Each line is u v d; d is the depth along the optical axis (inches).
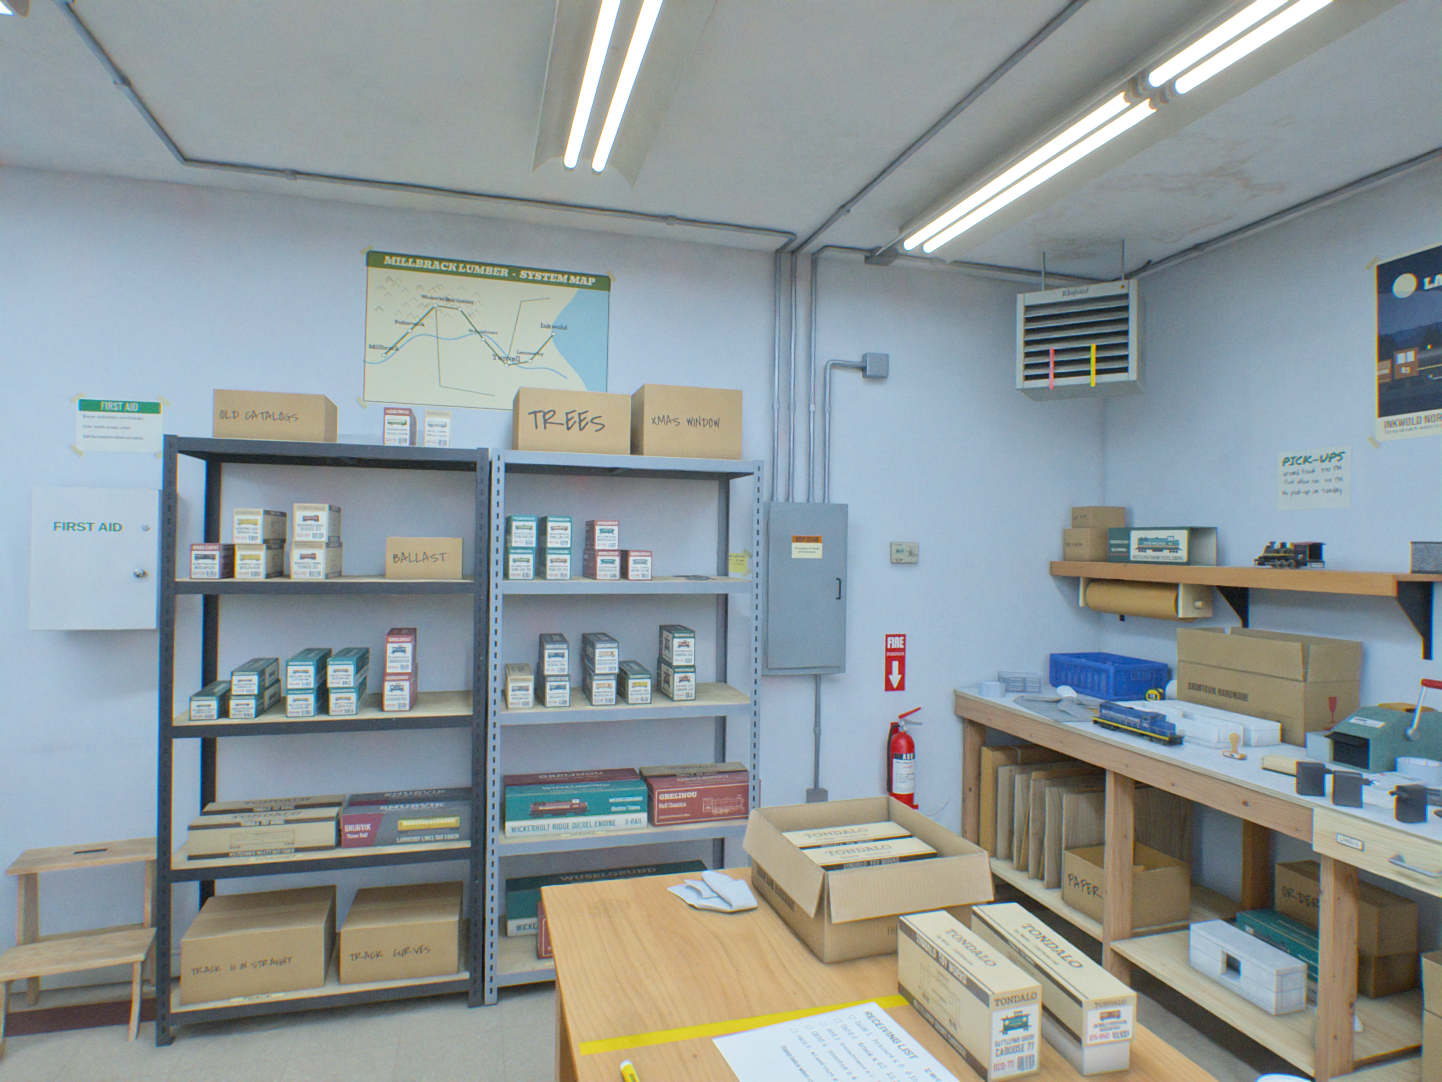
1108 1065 45.87
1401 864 73.11
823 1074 45.49
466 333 124.89
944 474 147.57
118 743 112.08
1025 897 144.51
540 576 121.86
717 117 94.84
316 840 104.83
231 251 116.07
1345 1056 83.66
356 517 120.61
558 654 112.68
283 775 117.81
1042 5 73.88
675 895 68.69
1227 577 116.40
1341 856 79.84
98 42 80.99
